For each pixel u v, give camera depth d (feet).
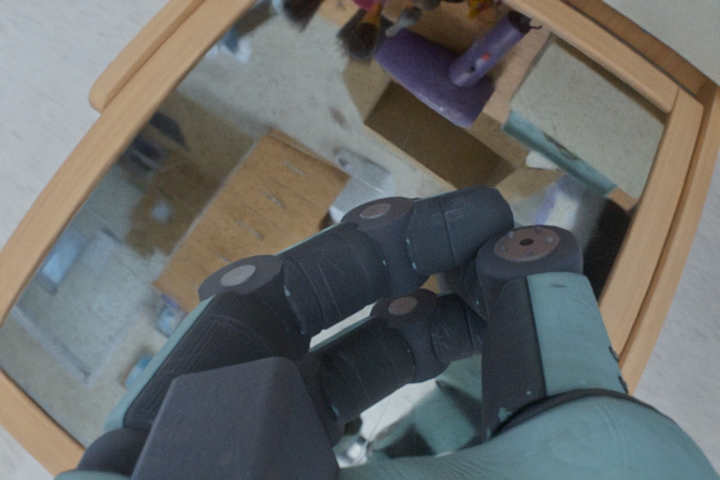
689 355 1.471
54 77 1.551
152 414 0.290
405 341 0.506
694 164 1.369
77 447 1.035
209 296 0.422
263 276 0.429
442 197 0.488
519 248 0.429
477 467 0.192
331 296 0.446
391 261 0.479
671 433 0.199
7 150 1.465
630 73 1.456
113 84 1.266
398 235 0.473
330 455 0.182
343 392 0.472
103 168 1.232
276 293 0.425
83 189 1.206
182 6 1.346
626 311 1.239
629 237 1.301
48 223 1.173
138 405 0.297
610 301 1.243
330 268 0.448
